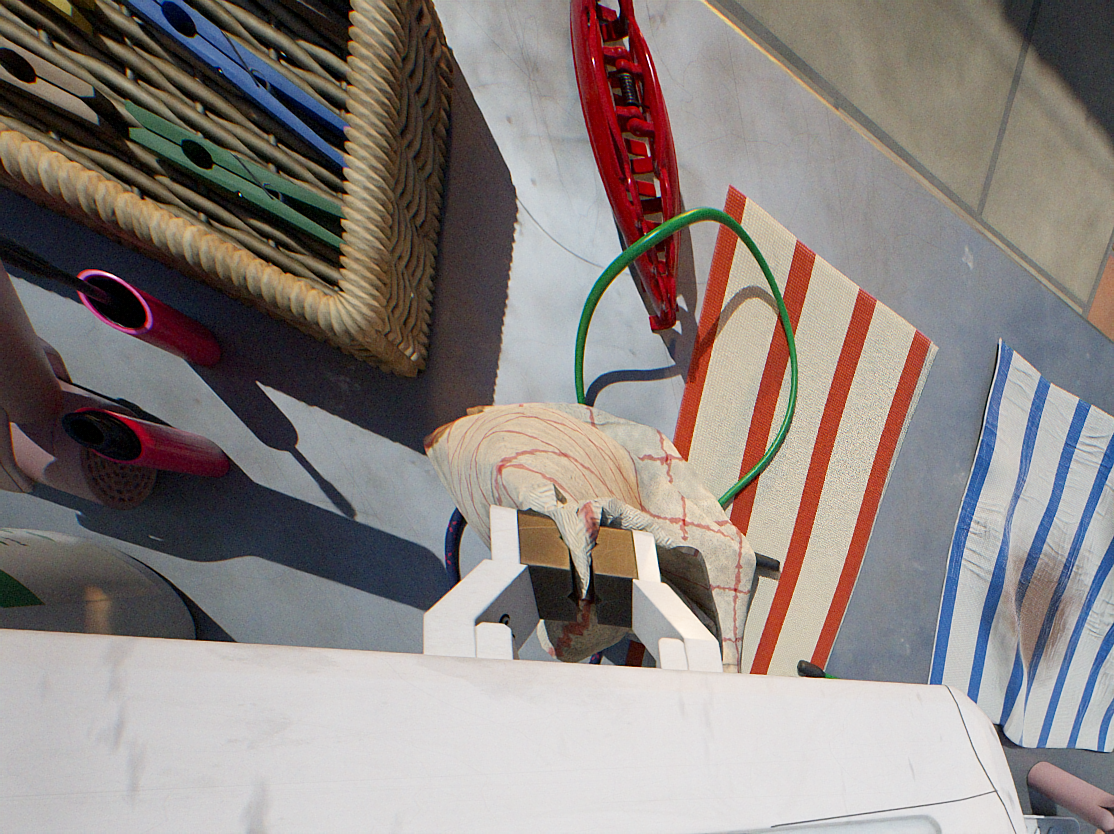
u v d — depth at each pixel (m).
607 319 0.295
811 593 0.403
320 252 0.243
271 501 0.278
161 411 0.252
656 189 0.280
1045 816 0.590
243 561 0.284
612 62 0.223
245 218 0.232
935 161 0.919
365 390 0.273
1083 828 0.661
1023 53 0.900
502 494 0.146
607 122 0.236
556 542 0.114
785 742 0.112
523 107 0.252
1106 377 0.416
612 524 0.126
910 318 0.349
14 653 0.067
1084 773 0.615
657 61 0.261
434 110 0.233
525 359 0.290
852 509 0.387
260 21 0.213
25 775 0.064
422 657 0.088
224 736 0.073
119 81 0.206
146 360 0.244
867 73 0.839
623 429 0.306
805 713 0.117
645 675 0.104
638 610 0.126
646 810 0.095
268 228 0.234
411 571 0.312
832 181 0.305
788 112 0.286
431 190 0.247
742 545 0.355
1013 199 0.985
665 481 0.322
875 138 0.876
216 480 0.268
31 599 0.212
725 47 0.267
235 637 0.296
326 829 0.075
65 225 0.221
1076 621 0.511
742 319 0.316
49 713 0.066
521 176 0.261
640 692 0.102
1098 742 0.594
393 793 0.079
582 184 0.269
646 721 0.100
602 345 0.299
